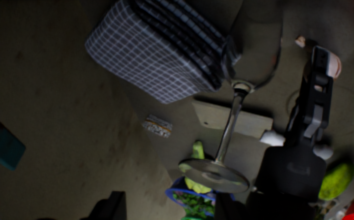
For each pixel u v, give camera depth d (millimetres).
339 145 485
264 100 467
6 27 321
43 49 402
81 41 481
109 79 590
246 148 630
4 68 338
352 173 491
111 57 399
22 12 340
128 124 705
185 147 744
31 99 401
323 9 279
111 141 647
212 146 683
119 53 384
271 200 261
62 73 455
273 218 252
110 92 604
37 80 405
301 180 259
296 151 269
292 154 269
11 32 333
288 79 403
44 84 421
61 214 516
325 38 313
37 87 408
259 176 293
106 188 665
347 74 342
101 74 560
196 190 719
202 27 361
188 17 347
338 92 378
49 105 442
